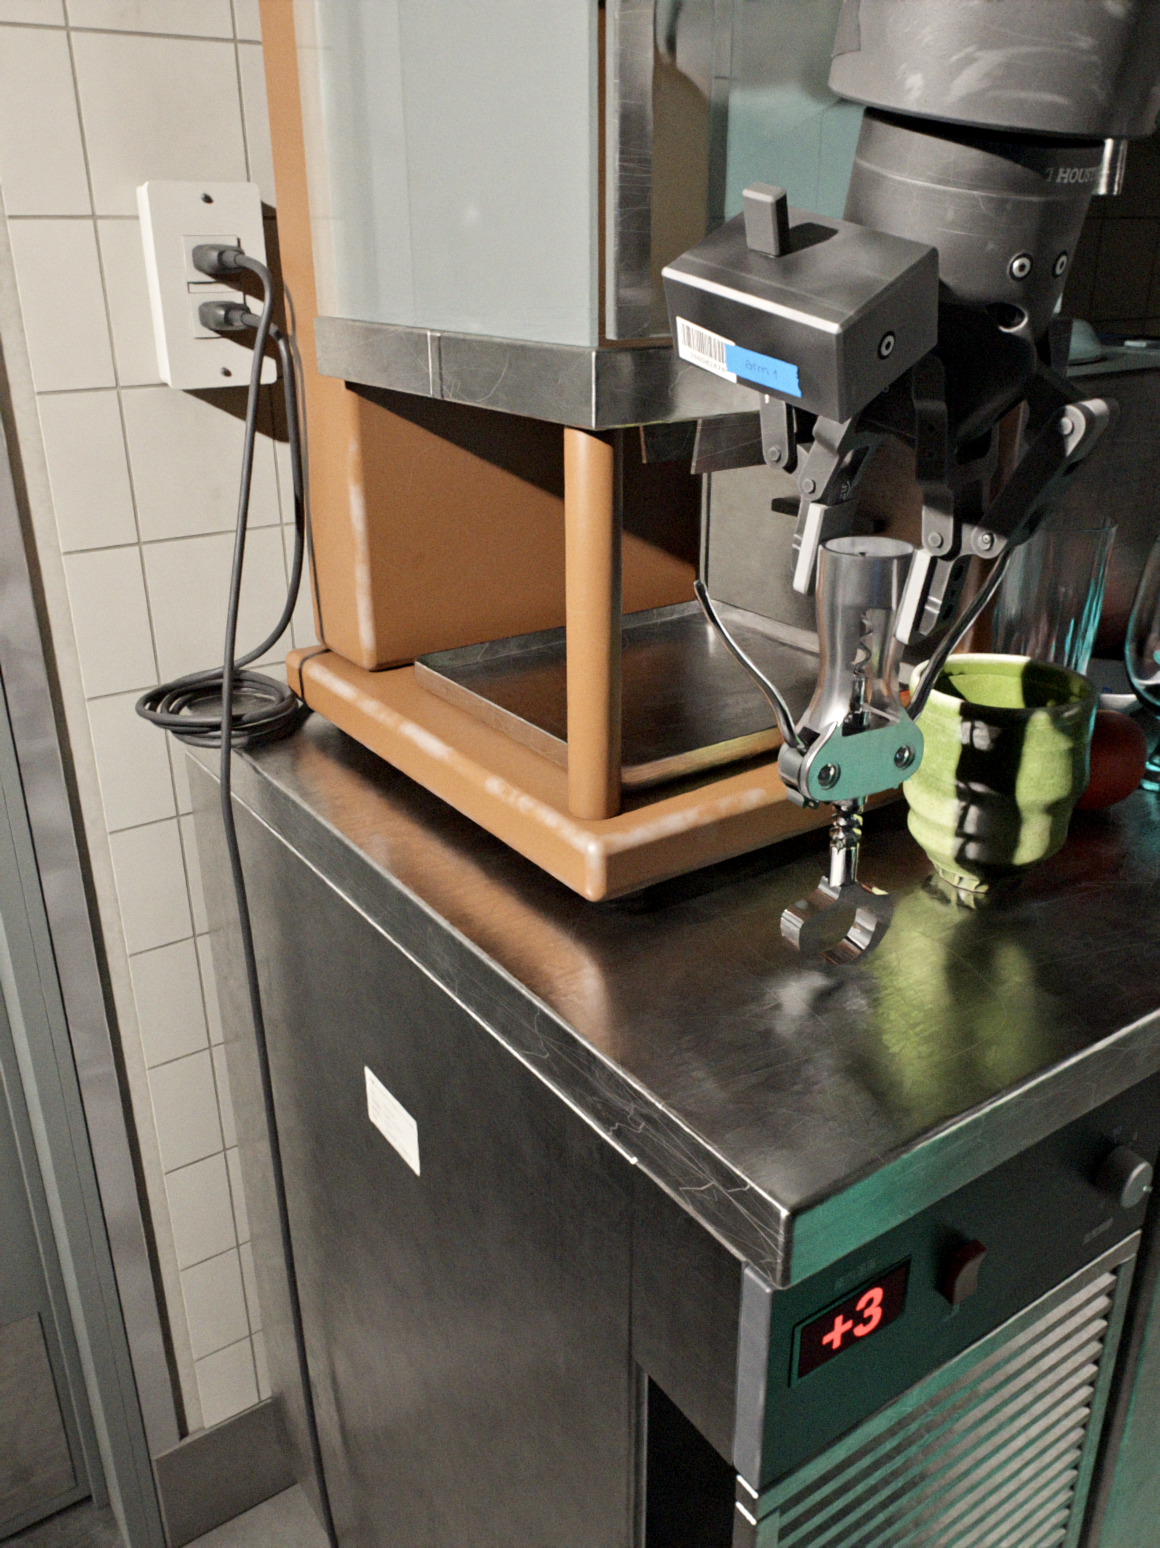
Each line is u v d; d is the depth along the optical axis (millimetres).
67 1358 1110
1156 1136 568
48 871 889
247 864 816
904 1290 480
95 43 749
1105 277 1333
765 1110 460
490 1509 708
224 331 814
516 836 613
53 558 830
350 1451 930
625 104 457
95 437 817
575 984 537
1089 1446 638
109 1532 1160
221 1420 1133
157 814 921
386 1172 726
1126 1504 678
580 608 544
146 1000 962
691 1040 500
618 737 571
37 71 736
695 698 725
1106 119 360
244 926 804
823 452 471
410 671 778
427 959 608
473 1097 600
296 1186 891
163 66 773
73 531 827
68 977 922
